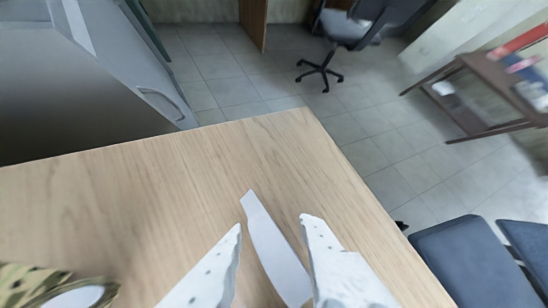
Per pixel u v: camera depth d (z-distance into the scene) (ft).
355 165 3.416
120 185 0.359
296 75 4.161
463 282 1.381
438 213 3.373
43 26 0.443
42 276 0.280
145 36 2.279
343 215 0.441
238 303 0.321
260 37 3.869
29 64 0.508
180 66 3.486
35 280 0.276
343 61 4.860
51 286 0.276
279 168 0.457
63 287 0.255
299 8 4.734
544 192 4.389
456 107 4.039
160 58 2.671
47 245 0.297
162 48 3.126
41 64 0.519
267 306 0.329
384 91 4.691
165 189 0.375
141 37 2.264
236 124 0.485
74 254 0.300
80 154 0.367
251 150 0.461
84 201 0.334
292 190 0.439
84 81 0.622
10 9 0.443
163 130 1.179
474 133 3.947
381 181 3.393
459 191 3.746
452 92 4.398
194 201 0.378
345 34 2.669
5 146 0.809
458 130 4.693
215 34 4.133
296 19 5.048
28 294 0.268
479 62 3.366
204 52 3.800
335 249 0.180
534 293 1.486
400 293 0.392
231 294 0.165
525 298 1.432
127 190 0.358
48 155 1.002
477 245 1.551
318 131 0.541
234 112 3.306
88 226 0.320
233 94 3.486
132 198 0.354
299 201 0.431
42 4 0.472
